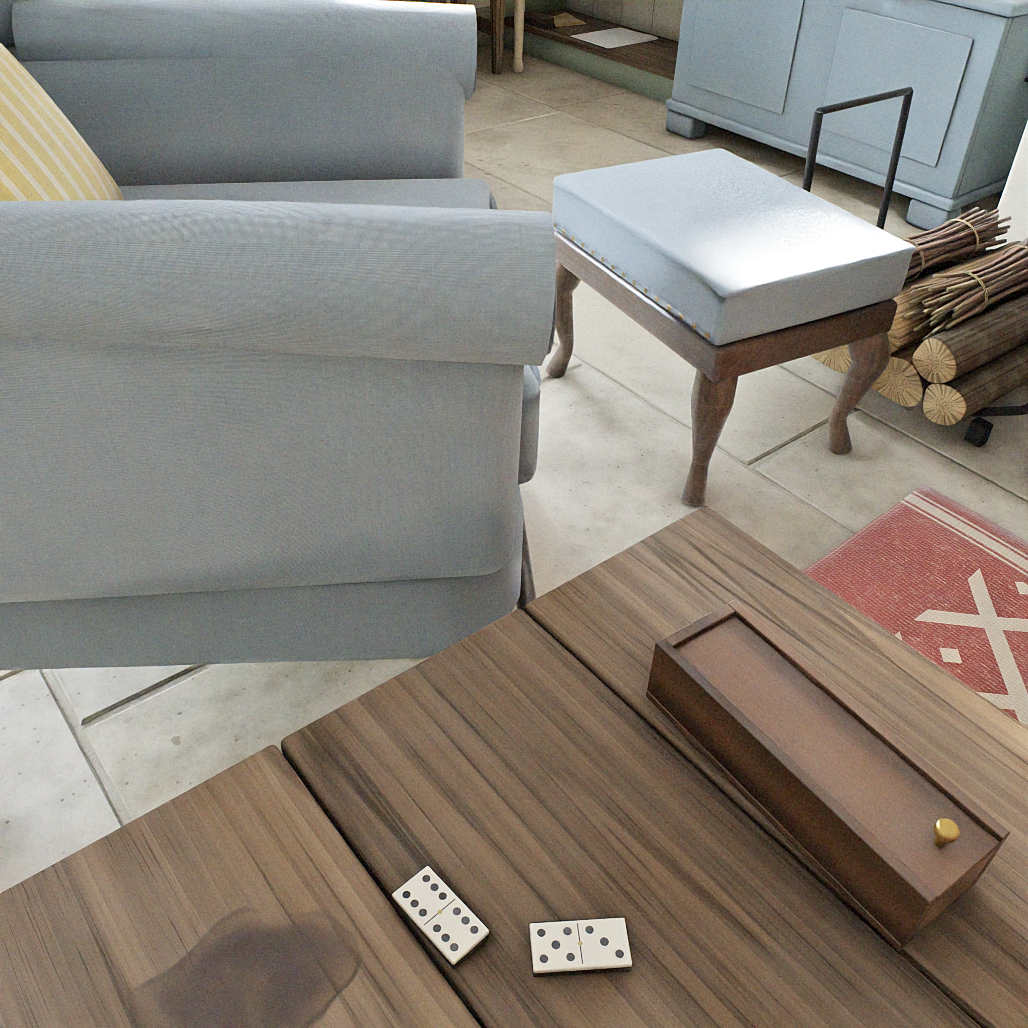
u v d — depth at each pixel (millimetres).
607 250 1409
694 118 2702
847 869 476
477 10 3440
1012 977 456
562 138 2718
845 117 2319
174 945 458
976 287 1548
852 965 459
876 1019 439
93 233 607
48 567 768
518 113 2888
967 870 449
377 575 817
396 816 518
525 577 995
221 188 1167
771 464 1519
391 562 807
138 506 739
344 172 1223
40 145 906
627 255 1364
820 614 647
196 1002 437
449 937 458
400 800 526
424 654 902
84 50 1098
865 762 496
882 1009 443
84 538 753
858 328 1362
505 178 2460
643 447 1545
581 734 564
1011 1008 444
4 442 688
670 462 1515
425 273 628
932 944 469
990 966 460
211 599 835
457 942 456
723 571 678
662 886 490
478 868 495
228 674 1156
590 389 1677
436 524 786
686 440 1564
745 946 466
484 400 713
